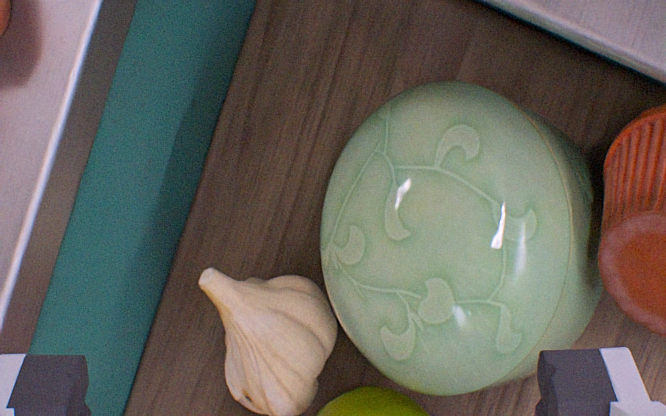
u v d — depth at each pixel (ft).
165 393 2.178
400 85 2.004
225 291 1.906
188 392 2.157
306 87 2.079
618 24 1.388
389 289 1.627
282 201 2.091
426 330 1.614
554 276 1.610
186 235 2.173
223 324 1.949
